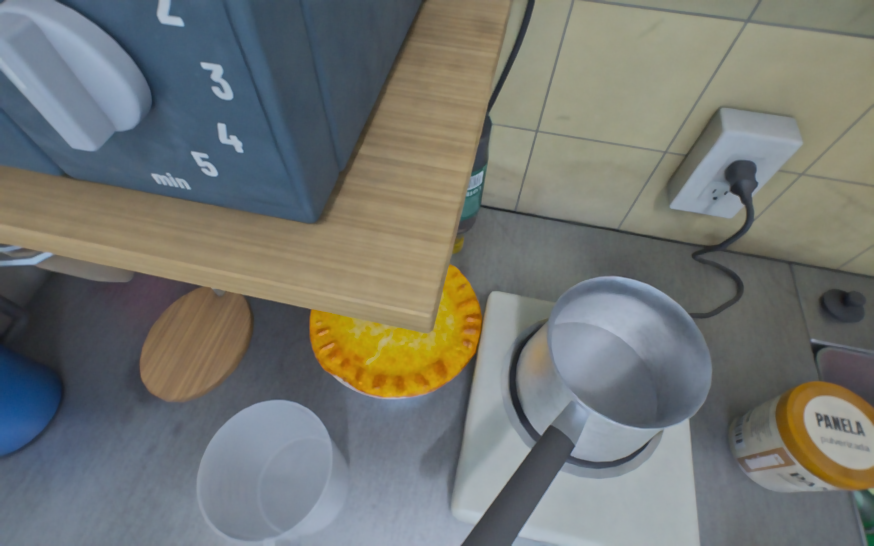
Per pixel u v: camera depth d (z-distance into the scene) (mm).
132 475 446
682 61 414
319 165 156
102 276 353
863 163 461
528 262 596
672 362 387
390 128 218
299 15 122
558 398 348
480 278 581
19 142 161
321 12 134
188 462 453
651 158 513
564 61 439
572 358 442
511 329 474
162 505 432
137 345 520
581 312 435
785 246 584
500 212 642
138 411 480
